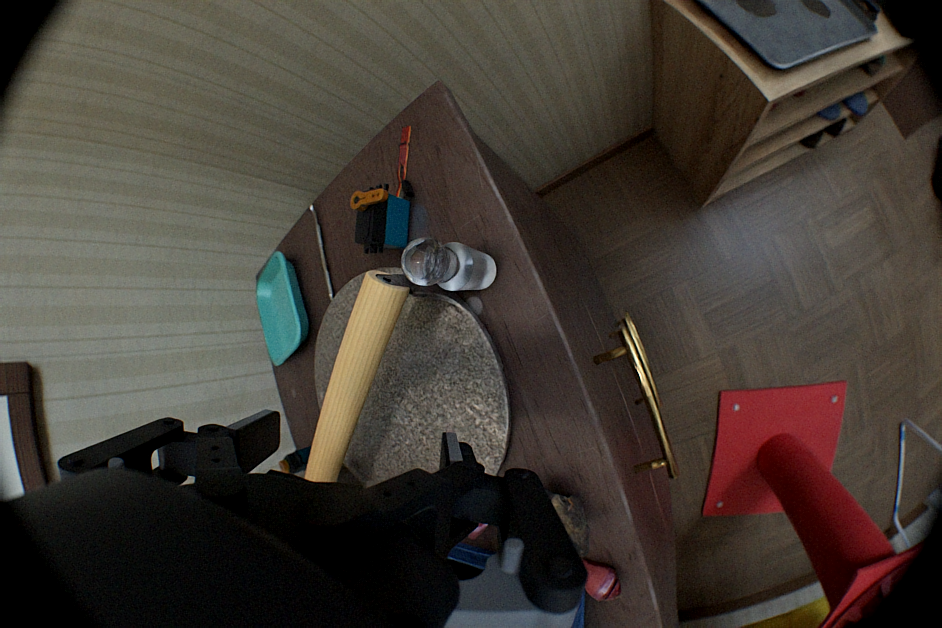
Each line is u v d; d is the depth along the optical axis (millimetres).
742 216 669
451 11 316
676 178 765
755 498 593
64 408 126
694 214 744
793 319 591
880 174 376
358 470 257
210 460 57
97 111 169
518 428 188
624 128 739
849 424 453
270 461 313
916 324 314
